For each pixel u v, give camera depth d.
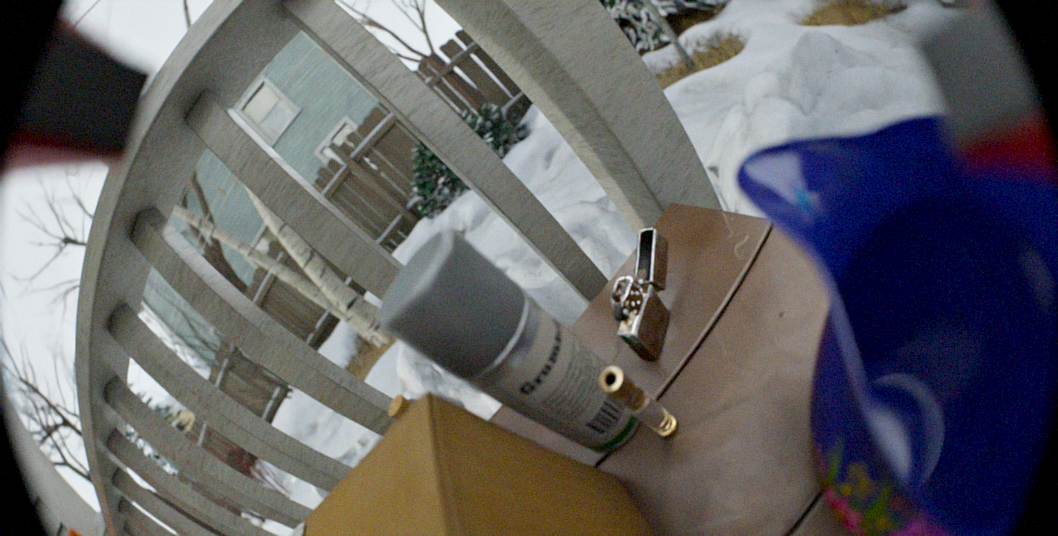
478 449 0.089
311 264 1.962
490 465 0.086
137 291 0.161
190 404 0.182
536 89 0.276
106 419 0.109
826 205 0.055
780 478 0.098
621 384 0.119
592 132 0.278
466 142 0.240
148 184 0.122
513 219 0.275
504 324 0.116
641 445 0.162
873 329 0.080
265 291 3.211
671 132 0.283
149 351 0.152
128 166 0.088
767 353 0.141
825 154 0.051
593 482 0.128
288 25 0.169
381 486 0.080
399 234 3.824
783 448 0.106
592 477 0.132
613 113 0.252
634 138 0.268
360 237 0.229
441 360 0.115
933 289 0.052
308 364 0.236
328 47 0.171
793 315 0.140
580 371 0.141
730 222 0.213
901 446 0.056
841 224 0.054
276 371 0.222
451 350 0.111
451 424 0.090
